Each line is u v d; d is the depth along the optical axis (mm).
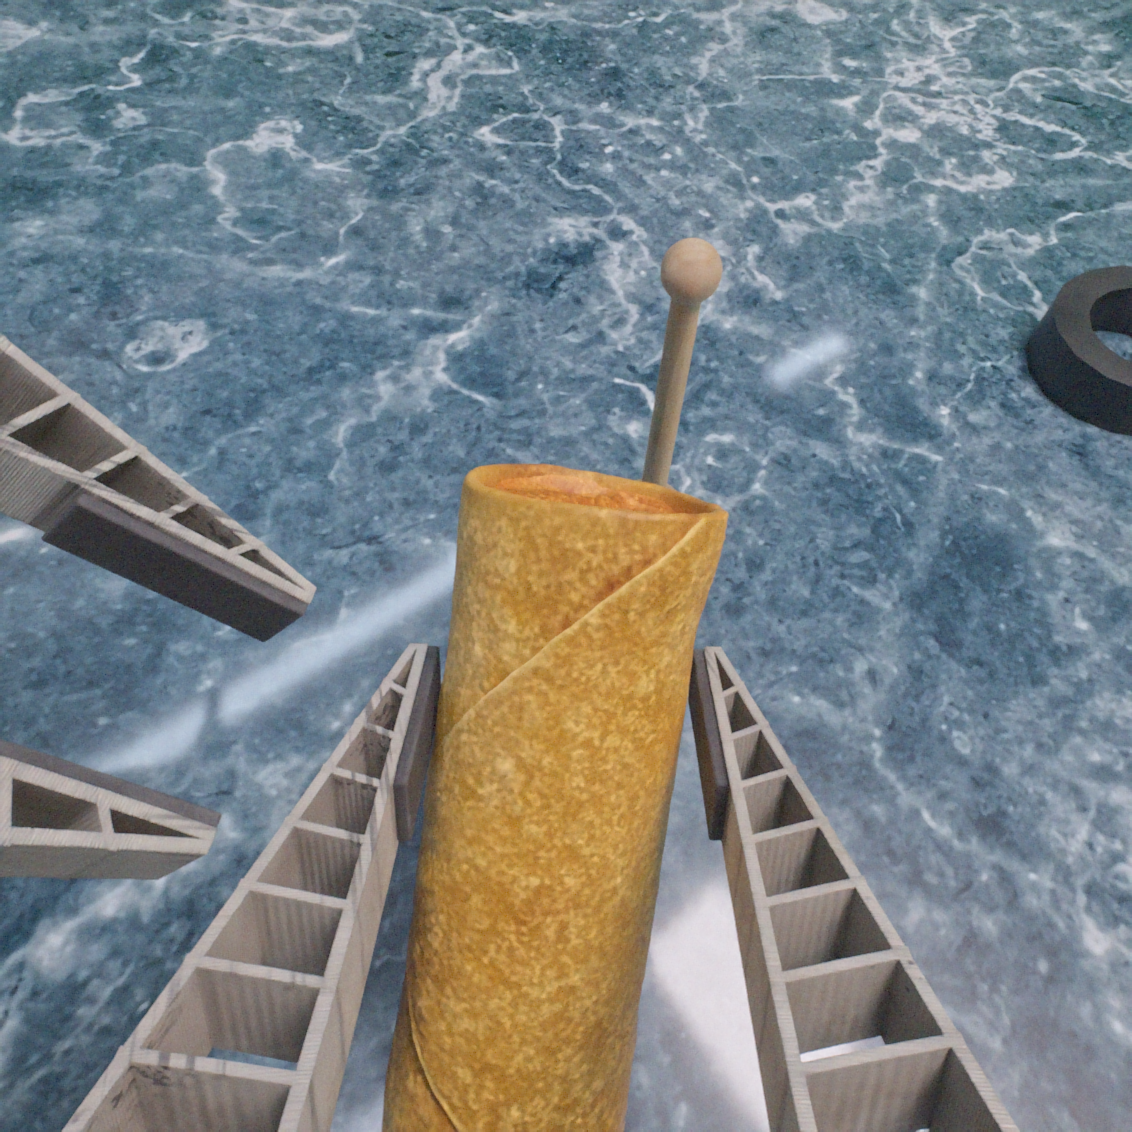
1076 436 308
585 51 414
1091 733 249
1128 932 222
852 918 122
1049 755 244
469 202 352
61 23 387
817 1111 104
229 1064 99
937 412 310
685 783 232
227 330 306
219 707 234
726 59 419
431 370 303
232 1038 114
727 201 365
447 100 386
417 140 370
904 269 349
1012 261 355
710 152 381
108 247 322
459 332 314
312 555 261
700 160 378
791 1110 99
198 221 333
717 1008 205
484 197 355
